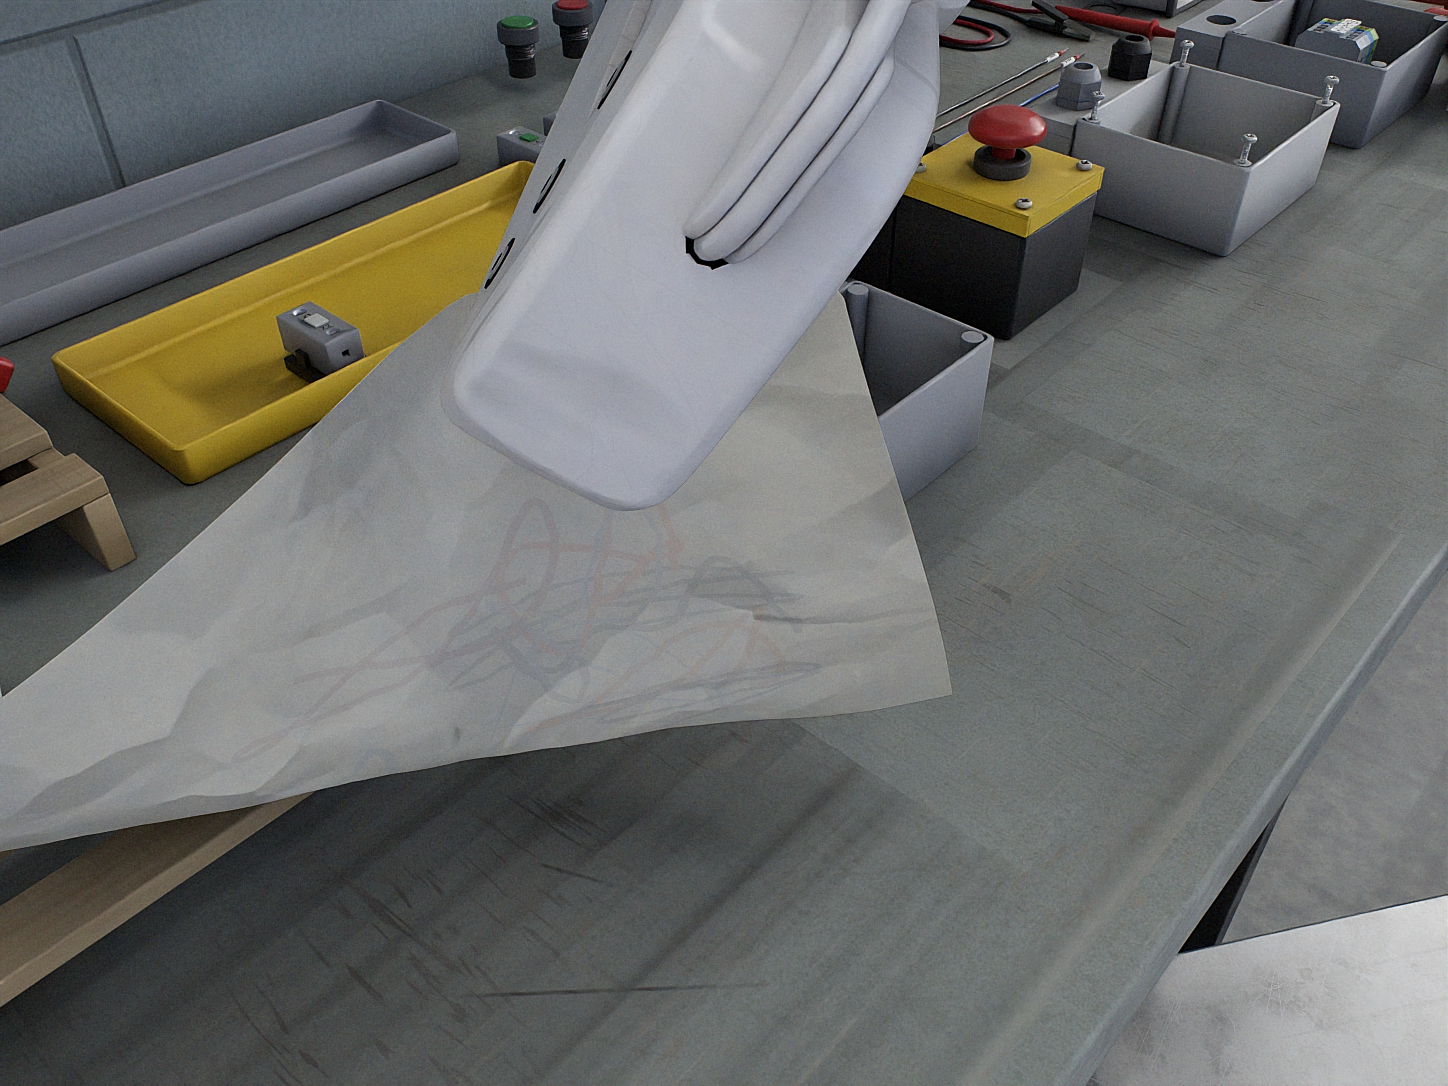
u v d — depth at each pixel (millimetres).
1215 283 724
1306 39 892
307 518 287
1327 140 795
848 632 377
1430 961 496
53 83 754
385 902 417
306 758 343
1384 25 926
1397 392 640
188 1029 384
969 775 456
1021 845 433
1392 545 551
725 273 156
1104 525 562
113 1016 387
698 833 437
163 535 558
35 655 503
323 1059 376
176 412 624
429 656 343
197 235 728
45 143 766
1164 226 761
